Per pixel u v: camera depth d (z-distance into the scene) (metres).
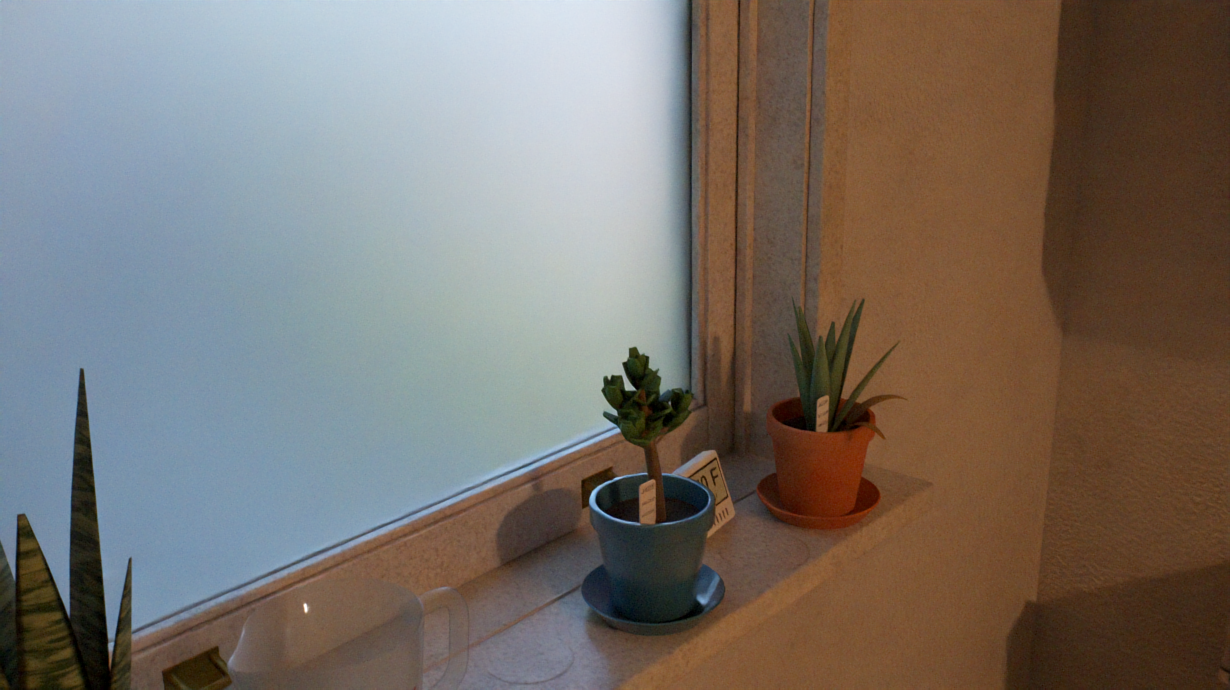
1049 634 1.744
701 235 1.109
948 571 1.493
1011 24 1.328
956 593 1.525
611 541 0.878
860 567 1.315
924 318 1.312
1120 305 1.558
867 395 1.251
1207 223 1.462
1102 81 1.506
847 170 1.135
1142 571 1.625
